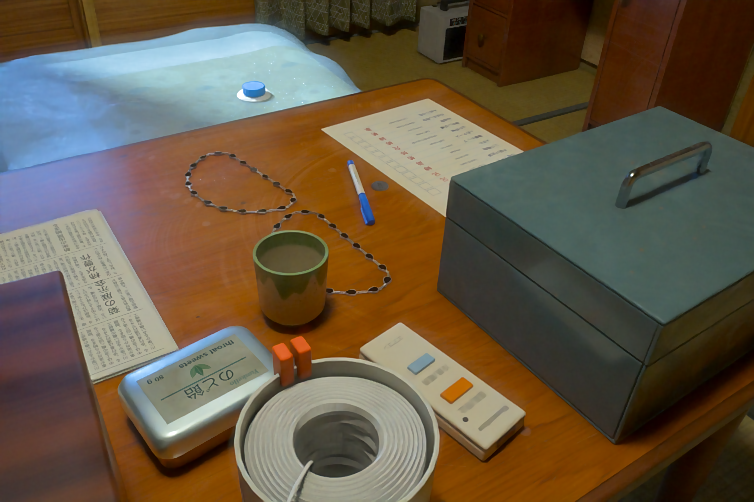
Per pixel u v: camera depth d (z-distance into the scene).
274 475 0.428
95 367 0.621
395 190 0.901
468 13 2.247
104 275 0.727
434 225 0.839
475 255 0.659
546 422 0.599
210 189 0.882
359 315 0.700
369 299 0.721
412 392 0.483
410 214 0.856
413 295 0.730
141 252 0.768
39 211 0.824
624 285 0.529
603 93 1.867
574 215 0.606
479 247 0.650
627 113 1.818
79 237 0.779
